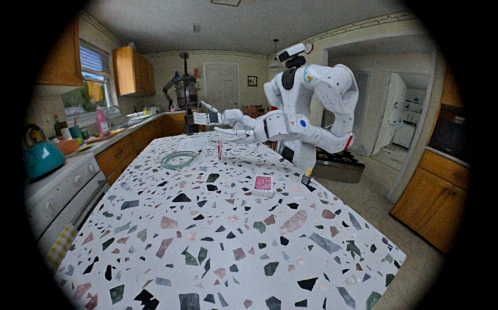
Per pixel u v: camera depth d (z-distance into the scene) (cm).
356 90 38.5
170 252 22.8
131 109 196.0
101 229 23.7
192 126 223.1
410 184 77.6
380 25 78.6
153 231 26.9
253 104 370.6
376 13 72.0
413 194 74.7
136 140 113.3
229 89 327.8
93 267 14.6
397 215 89.2
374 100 209.4
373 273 15.5
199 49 255.0
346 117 44.9
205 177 50.2
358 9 79.1
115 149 75.2
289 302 14.9
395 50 126.1
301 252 23.3
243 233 28.5
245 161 62.6
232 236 27.7
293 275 19.2
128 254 20.1
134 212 31.5
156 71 241.2
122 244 21.8
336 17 108.8
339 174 164.9
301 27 156.4
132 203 34.7
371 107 220.4
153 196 38.8
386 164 215.8
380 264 16.6
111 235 23.0
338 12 97.5
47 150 23.8
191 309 13.6
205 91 306.9
